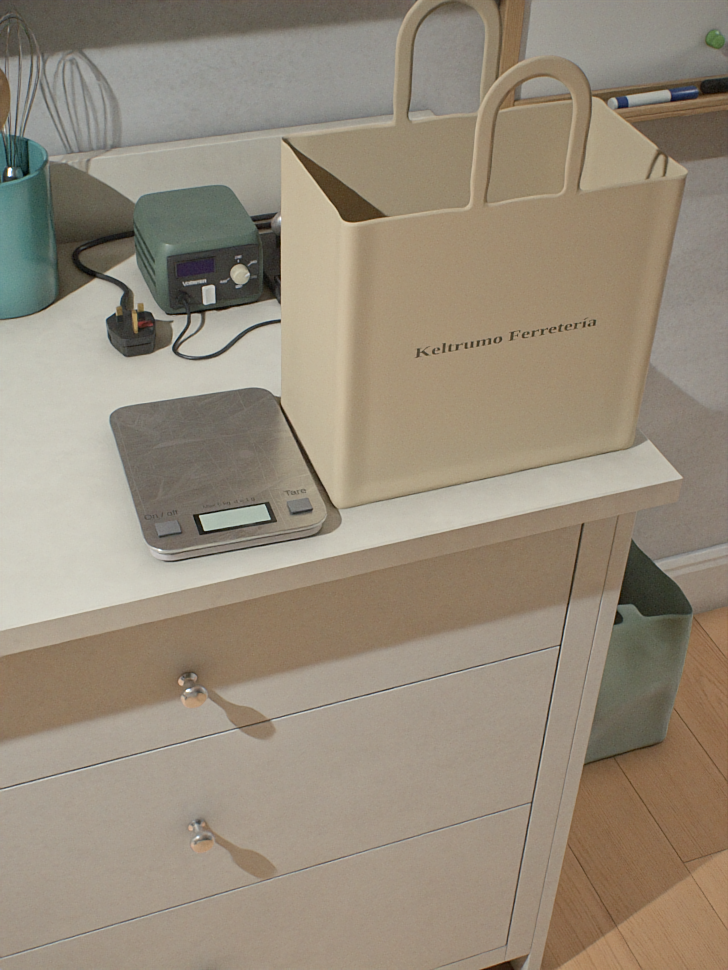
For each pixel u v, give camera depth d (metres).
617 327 1.206
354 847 1.525
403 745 1.444
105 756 1.288
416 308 1.113
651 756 2.202
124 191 1.562
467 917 1.705
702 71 1.760
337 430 1.167
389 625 1.320
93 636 1.189
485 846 1.621
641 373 1.250
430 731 1.446
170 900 1.461
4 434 1.288
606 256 1.152
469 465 1.244
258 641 1.268
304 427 1.267
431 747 1.463
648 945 1.932
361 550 1.182
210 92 1.550
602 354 1.219
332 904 1.578
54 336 1.422
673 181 1.128
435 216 1.066
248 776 1.382
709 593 2.441
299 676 1.318
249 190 1.619
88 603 1.115
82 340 1.418
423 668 1.378
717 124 1.836
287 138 1.162
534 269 1.133
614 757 2.198
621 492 1.258
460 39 1.623
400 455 1.205
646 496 1.274
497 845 1.629
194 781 1.356
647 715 2.163
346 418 1.156
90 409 1.324
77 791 1.303
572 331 1.190
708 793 2.148
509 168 1.261
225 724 1.322
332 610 1.278
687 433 2.189
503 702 1.461
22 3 1.418
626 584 2.250
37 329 1.431
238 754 1.356
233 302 1.471
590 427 1.270
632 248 1.157
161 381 1.366
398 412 1.174
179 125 1.561
